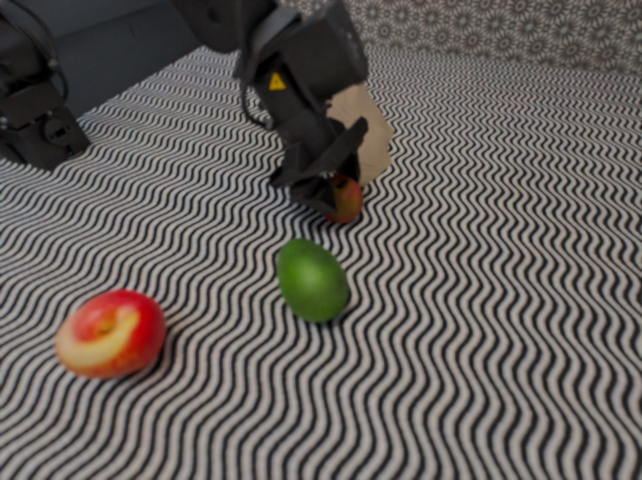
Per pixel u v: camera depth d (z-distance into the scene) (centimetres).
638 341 30.5
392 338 30.2
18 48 38.3
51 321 30.8
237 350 29.1
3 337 29.7
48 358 28.4
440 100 65.5
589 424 25.6
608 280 35.3
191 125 56.8
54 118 44.8
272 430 24.9
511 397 26.9
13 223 39.6
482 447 24.4
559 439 24.9
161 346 27.3
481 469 23.5
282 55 26.9
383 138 53.2
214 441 24.3
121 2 110.0
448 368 28.4
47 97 44.4
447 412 26.0
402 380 27.6
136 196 43.5
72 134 47.3
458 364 28.6
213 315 31.5
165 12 133.8
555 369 28.5
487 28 77.2
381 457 23.8
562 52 76.4
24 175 46.1
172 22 138.6
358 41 28.8
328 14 24.0
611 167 50.1
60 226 39.4
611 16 69.5
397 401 26.5
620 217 42.3
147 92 65.5
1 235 38.2
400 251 37.6
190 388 26.9
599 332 31.0
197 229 39.4
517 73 76.0
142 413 25.6
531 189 46.0
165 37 136.8
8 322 30.7
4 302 32.1
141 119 57.9
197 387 26.9
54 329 30.3
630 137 56.4
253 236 38.8
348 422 25.4
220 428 24.9
